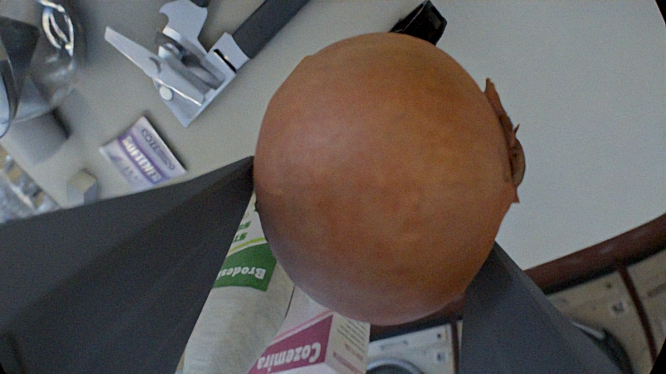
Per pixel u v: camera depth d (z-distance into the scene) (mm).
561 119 224
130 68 269
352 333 313
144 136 300
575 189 253
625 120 212
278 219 69
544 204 268
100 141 326
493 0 191
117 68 271
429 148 57
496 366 66
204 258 71
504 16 195
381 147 57
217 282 220
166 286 56
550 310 60
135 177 332
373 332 2022
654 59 182
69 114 313
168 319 61
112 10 240
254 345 195
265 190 69
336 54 69
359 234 59
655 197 240
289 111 67
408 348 1764
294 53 236
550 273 1459
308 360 285
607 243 1296
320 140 60
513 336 64
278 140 66
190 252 63
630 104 205
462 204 59
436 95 60
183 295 65
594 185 247
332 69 66
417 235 58
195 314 75
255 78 253
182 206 56
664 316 978
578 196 256
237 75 255
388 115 58
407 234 58
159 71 226
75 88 292
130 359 50
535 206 271
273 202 68
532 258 305
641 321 1085
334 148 59
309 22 222
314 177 60
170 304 60
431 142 57
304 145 62
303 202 62
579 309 1307
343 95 62
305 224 63
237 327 193
